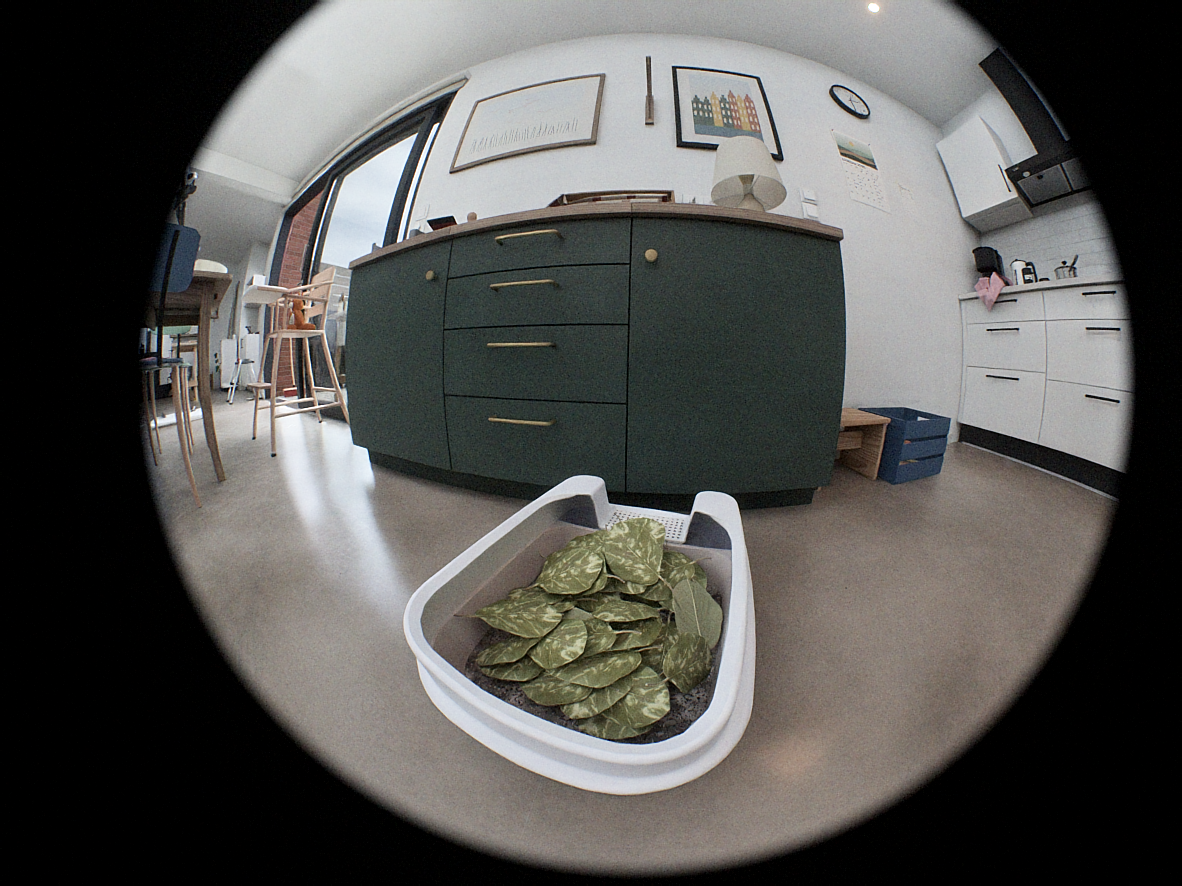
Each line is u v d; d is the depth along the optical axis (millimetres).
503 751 75
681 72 900
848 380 1023
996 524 280
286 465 510
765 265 590
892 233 936
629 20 758
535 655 218
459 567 252
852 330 1003
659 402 631
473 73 941
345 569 280
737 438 629
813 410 613
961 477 605
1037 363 383
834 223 962
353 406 691
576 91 941
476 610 275
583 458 652
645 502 728
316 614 144
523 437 656
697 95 916
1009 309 547
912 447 697
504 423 656
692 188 990
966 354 917
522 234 575
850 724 90
